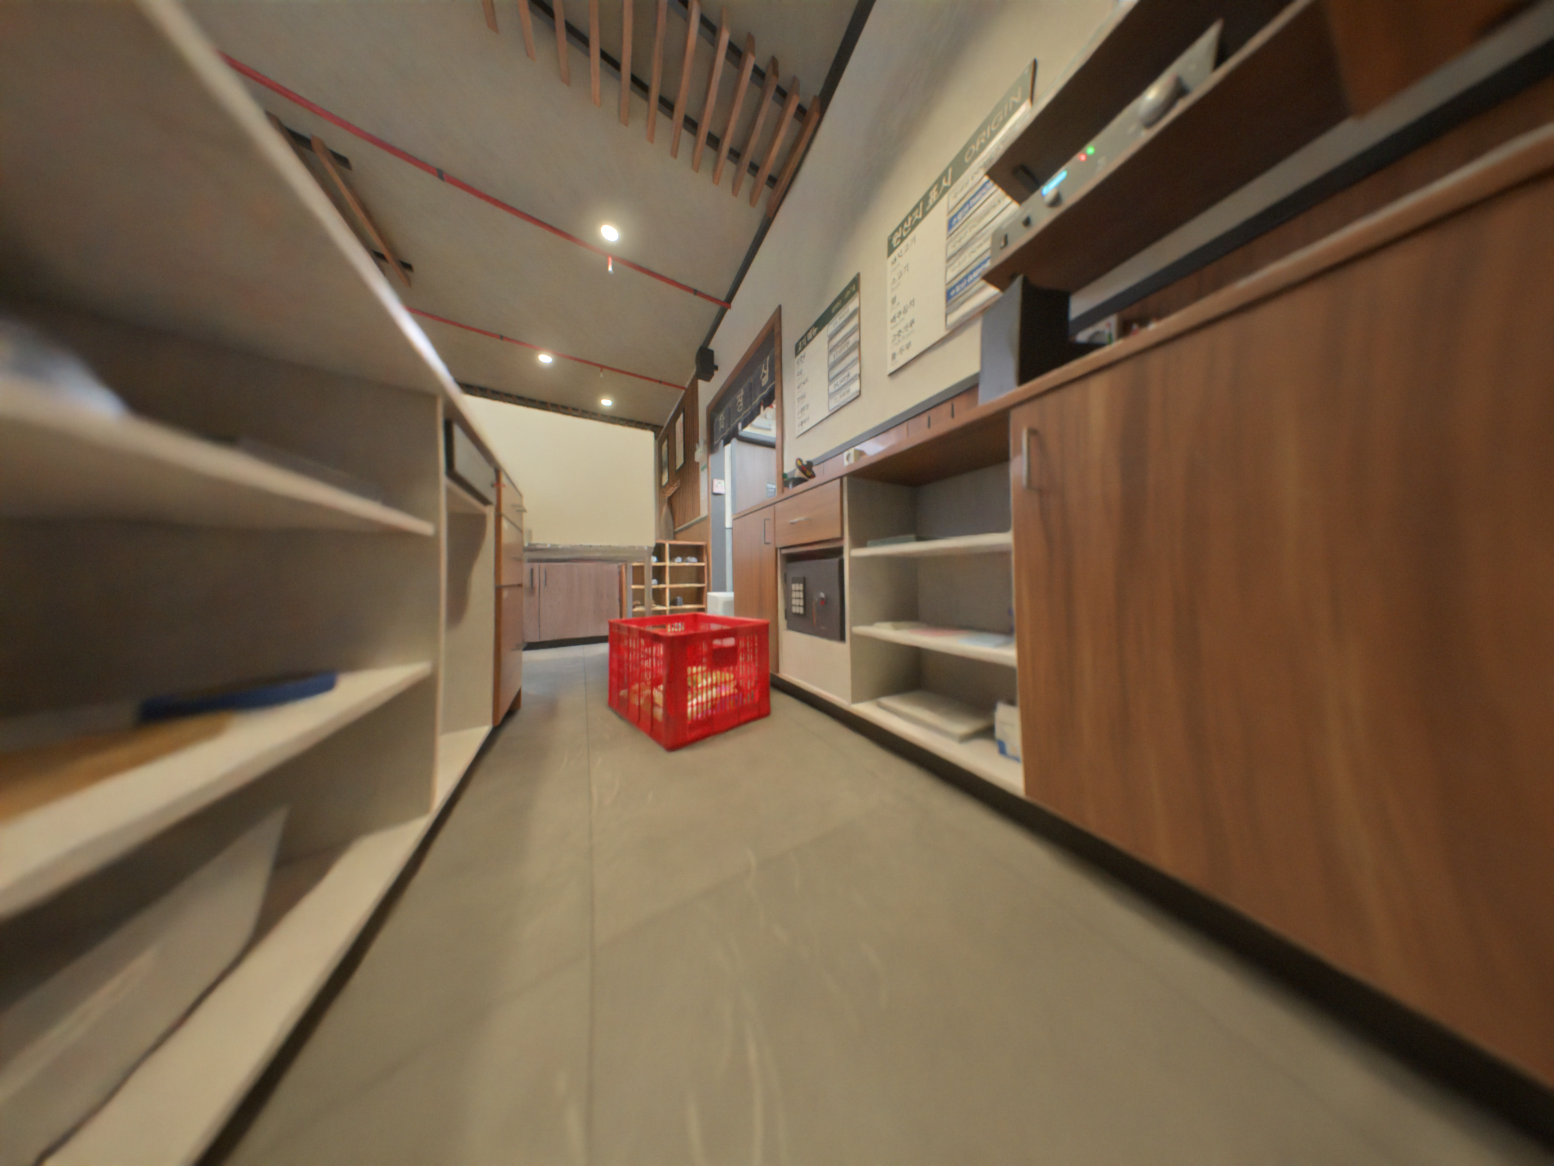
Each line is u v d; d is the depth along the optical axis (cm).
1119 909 61.6
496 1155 39.3
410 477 69.5
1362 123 69.2
